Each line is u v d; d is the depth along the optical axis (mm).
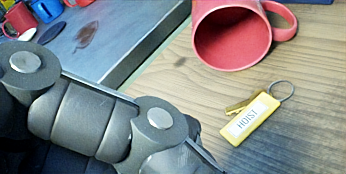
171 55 394
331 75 248
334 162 192
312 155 205
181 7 513
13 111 56
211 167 66
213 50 331
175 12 507
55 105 59
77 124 61
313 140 213
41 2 807
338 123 212
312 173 195
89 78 457
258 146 234
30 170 71
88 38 586
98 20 639
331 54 265
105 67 458
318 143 209
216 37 354
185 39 407
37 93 58
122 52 467
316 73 258
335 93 233
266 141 234
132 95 369
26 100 57
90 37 584
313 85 250
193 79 336
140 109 69
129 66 468
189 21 539
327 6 318
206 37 343
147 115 68
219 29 369
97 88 66
